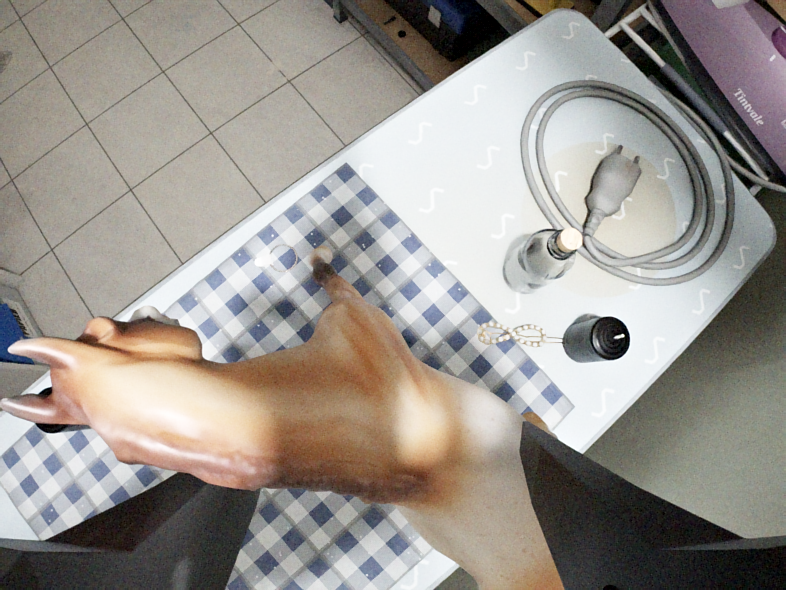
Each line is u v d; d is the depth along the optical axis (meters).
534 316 0.386
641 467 0.371
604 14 0.677
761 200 0.752
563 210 0.400
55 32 1.389
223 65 1.393
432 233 0.395
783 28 0.378
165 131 1.337
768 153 0.425
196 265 0.377
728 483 0.276
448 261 0.391
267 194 1.316
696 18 0.425
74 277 1.234
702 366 0.439
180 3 1.433
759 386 0.337
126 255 1.256
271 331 0.369
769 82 0.392
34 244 1.245
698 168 0.424
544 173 0.406
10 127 1.312
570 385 0.377
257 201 1.310
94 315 1.217
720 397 0.368
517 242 0.399
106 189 1.290
